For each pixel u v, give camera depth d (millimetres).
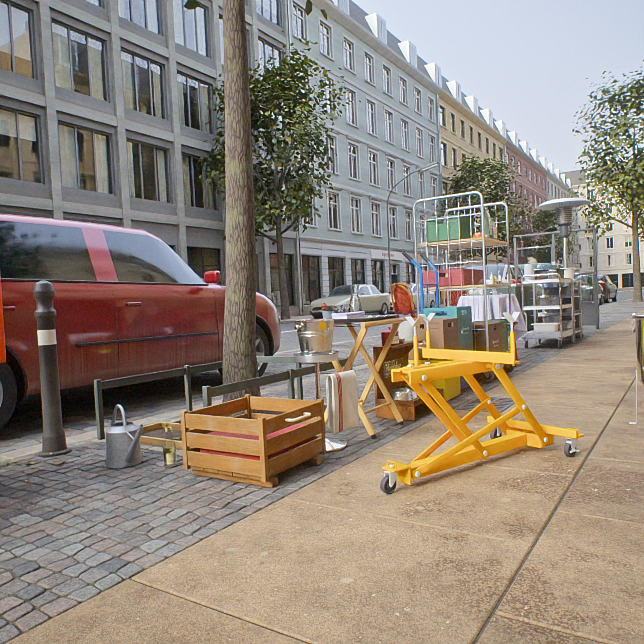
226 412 2771
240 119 3563
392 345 3619
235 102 3555
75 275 3999
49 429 3055
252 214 3636
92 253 4189
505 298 6486
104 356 4084
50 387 3053
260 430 2292
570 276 8459
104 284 4159
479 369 2429
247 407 2906
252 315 3661
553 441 2680
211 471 2475
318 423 2643
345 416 2850
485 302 4762
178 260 4918
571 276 8461
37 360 3666
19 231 3786
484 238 4743
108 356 4112
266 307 5658
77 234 4148
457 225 4894
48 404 3051
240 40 3552
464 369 2373
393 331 3389
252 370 3663
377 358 3602
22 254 3738
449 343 4097
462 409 3731
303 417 2459
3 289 3523
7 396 3509
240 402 2861
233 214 3587
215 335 5030
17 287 3600
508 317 2260
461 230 4942
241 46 3556
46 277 3811
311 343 2869
